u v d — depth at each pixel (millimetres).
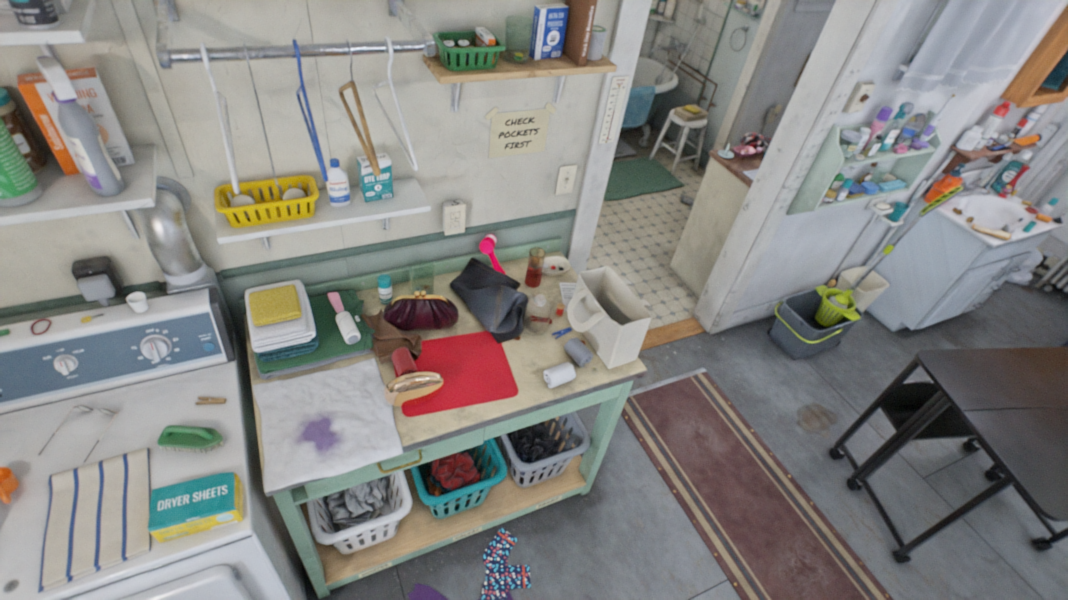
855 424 2525
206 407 1473
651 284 3471
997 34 2309
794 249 2967
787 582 2208
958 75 2346
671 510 2381
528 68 1447
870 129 2431
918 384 2324
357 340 1645
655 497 2417
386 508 2130
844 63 2136
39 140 1220
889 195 2963
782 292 3258
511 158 1785
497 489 2241
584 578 2137
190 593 1281
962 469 2706
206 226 1513
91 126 1067
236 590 1364
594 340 1787
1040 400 2072
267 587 1490
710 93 4416
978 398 2044
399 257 1870
